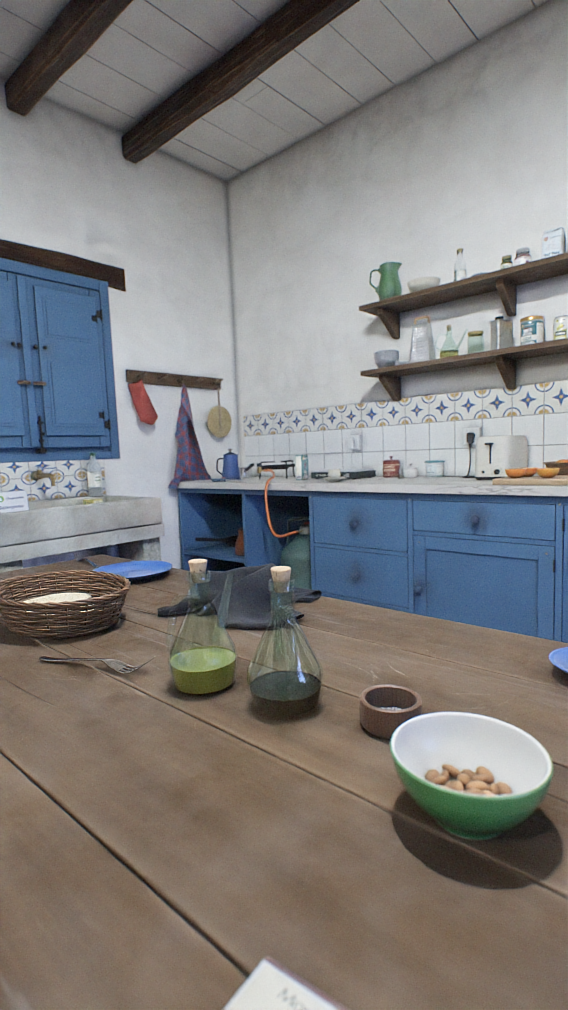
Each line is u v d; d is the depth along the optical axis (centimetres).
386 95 277.8
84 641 87.2
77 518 237.1
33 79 240.0
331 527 257.1
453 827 38.7
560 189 229.0
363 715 55.8
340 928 32.9
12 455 265.5
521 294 243.6
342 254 305.7
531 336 229.9
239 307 365.3
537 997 28.4
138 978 30.3
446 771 44.8
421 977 29.7
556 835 40.0
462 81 251.6
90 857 39.7
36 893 36.6
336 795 45.6
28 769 51.4
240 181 352.7
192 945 32.2
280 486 273.4
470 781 43.4
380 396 298.4
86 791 47.6
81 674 73.7
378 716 54.0
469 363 252.8
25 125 264.8
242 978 30.1
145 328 319.5
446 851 38.8
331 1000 27.9
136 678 71.6
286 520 322.7
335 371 317.1
